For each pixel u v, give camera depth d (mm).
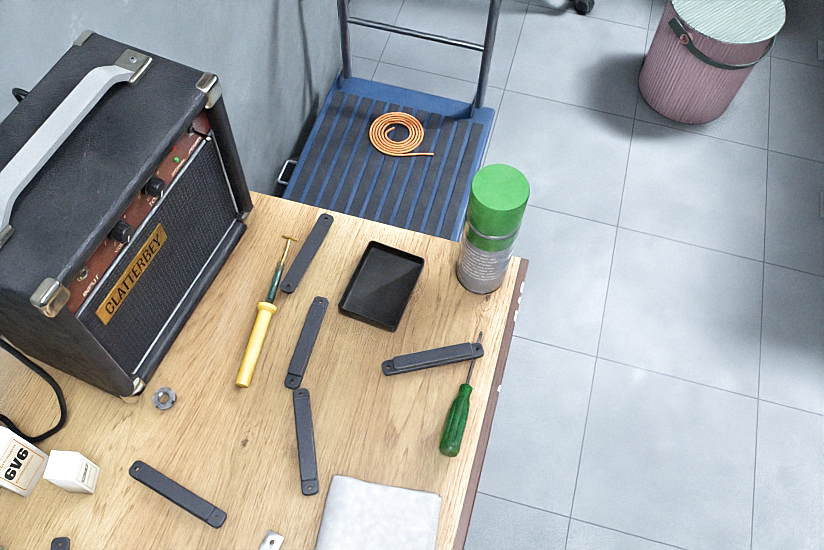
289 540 803
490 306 951
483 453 857
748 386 1762
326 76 2120
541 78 2234
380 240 995
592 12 2384
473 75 2231
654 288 1887
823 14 2419
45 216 669
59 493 819
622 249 1942
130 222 735
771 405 1740
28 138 712
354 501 813
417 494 826
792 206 2028
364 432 865
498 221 803
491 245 847
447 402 886
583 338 1812
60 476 762
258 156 1732
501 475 1641
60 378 886
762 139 2143
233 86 1485
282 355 909
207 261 932
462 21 2345
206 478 833
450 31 2321
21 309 671
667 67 2045
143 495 821
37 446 844
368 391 890
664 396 1744
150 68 762
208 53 1336
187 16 1223
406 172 1865
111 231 703
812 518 1613
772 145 2133
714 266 1925
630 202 2017
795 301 1881
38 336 747
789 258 1944
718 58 1926
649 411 1724
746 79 2260
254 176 1740
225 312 936
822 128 2172
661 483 1642
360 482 827
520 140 2112
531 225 1970
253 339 898
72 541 795
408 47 2281
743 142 2135
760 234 1979
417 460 851
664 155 2102
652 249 1945
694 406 1734
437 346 922
